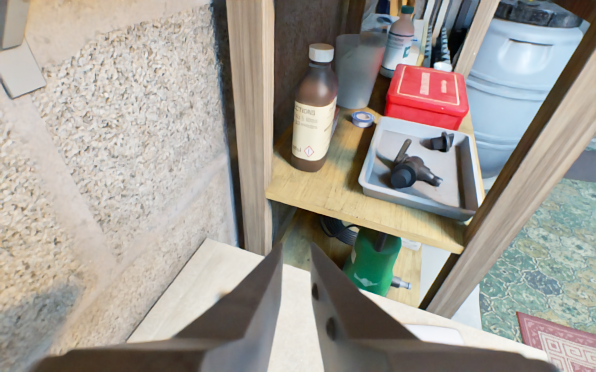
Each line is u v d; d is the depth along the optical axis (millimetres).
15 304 237
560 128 308
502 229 399
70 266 274
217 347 53
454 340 386
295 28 639
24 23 177
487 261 438
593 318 1311
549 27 1481
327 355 91
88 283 299
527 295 1377
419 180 549
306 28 705
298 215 975
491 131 1771
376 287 704
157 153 342
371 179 542
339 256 863
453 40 2455
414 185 537
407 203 492
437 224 474
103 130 269
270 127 455
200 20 352
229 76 446
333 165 574
